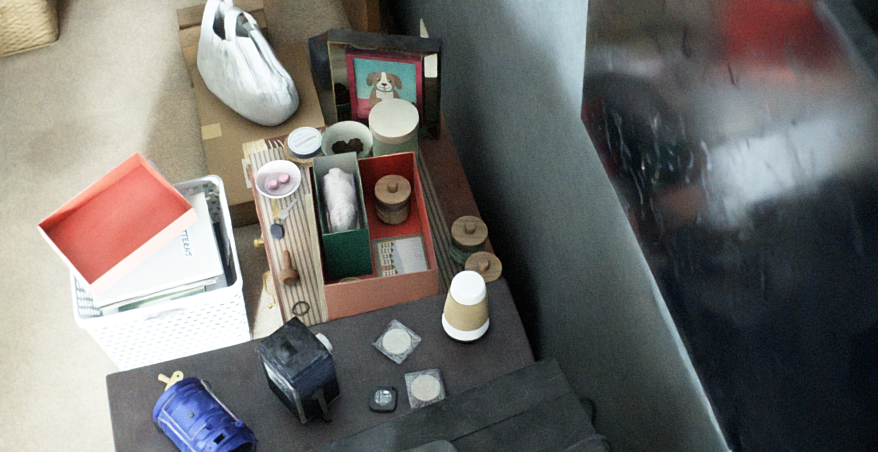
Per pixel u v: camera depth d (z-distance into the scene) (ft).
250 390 4.636
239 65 8.801
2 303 8.725
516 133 6.532
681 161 3.223
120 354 7.991
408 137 7.061
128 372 4.689
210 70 9.136
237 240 9.054
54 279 8.855
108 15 10.636
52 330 8.576
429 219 7.237
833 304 2.404
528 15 5.639
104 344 7.779
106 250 7.443
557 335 6.699
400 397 4.611
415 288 6.485
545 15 5.335
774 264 2.704
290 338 4.279
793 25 2.224
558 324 6.607
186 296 7.695
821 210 2.341
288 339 4.276
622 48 3.491
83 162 9.560
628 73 3.505
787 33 2.265
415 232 6.991
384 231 6.999
